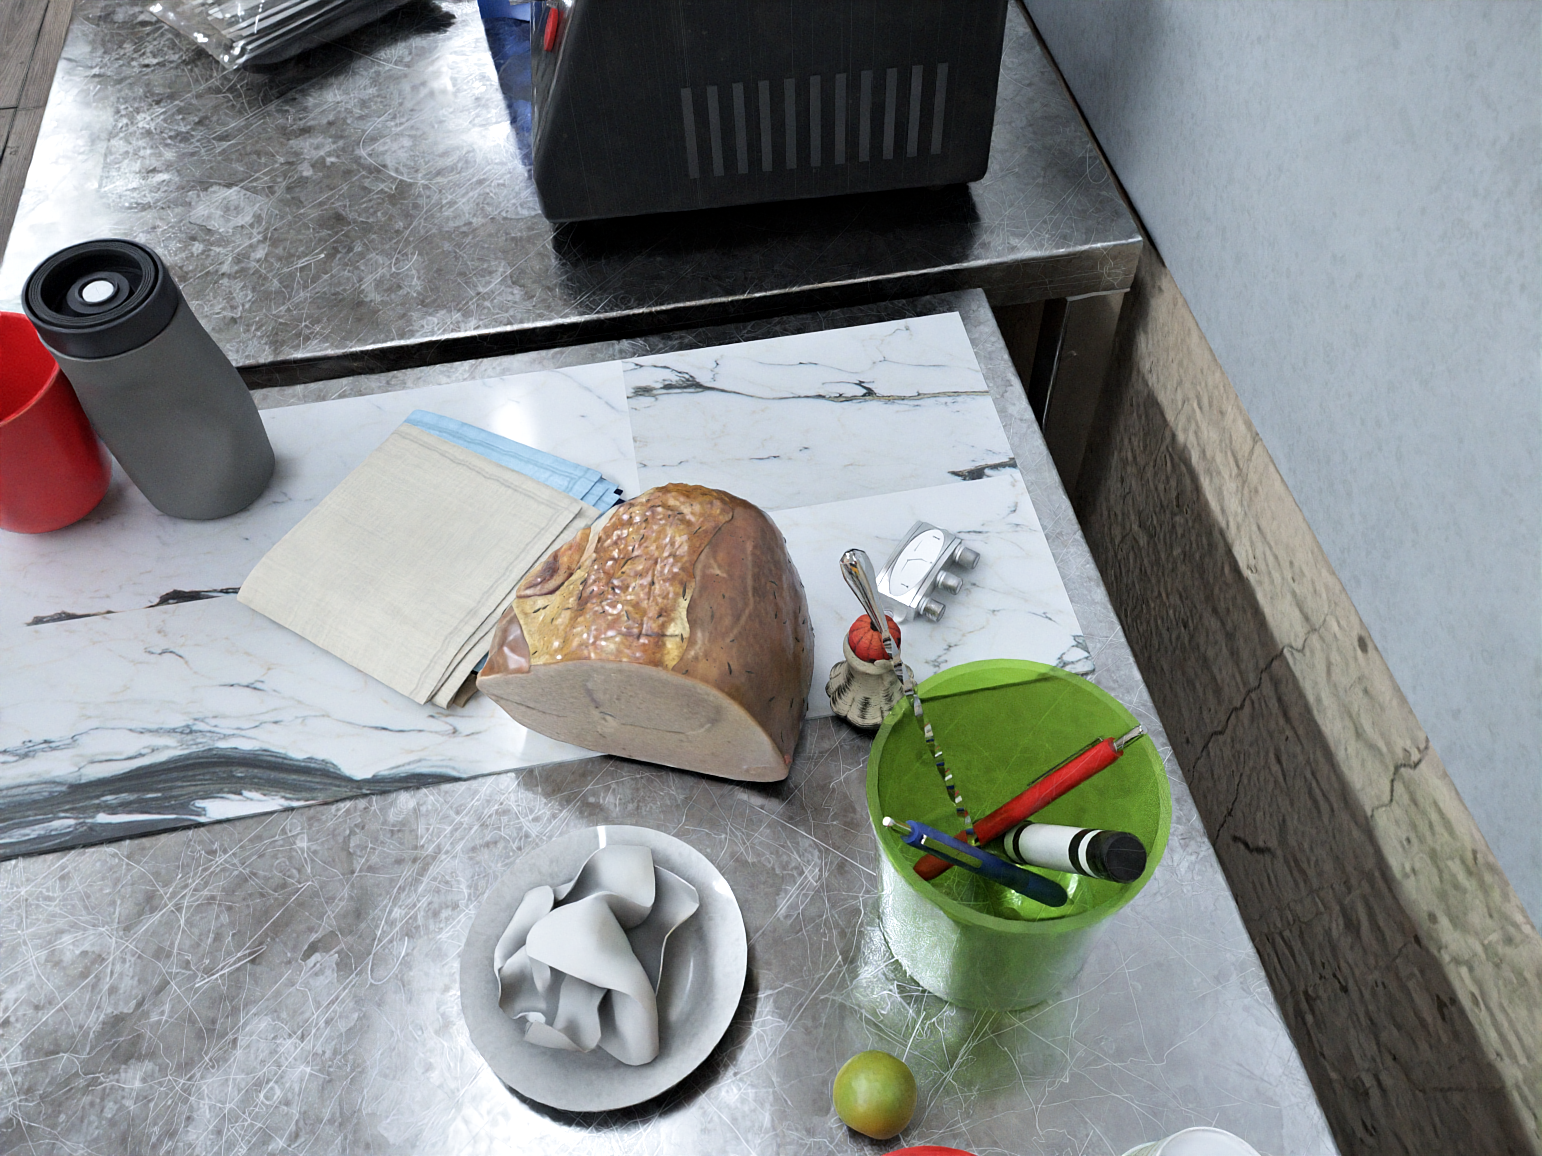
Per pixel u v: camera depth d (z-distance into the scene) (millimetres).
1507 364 498
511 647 536
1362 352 595
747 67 710
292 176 838
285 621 608
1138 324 863
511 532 629
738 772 555
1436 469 553
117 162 850
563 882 527
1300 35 606
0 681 604
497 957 499
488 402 707
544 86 746
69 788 569
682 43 694
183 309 575
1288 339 660
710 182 768
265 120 876
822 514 653
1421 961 638
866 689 564
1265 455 713
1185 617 862
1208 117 709
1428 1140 661
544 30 776
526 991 496
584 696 531
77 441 618
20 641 617
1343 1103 749
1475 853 577
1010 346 1169
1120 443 931
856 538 643
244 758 576
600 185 760
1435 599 569
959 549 624
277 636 616
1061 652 599
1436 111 516
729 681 505
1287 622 718
